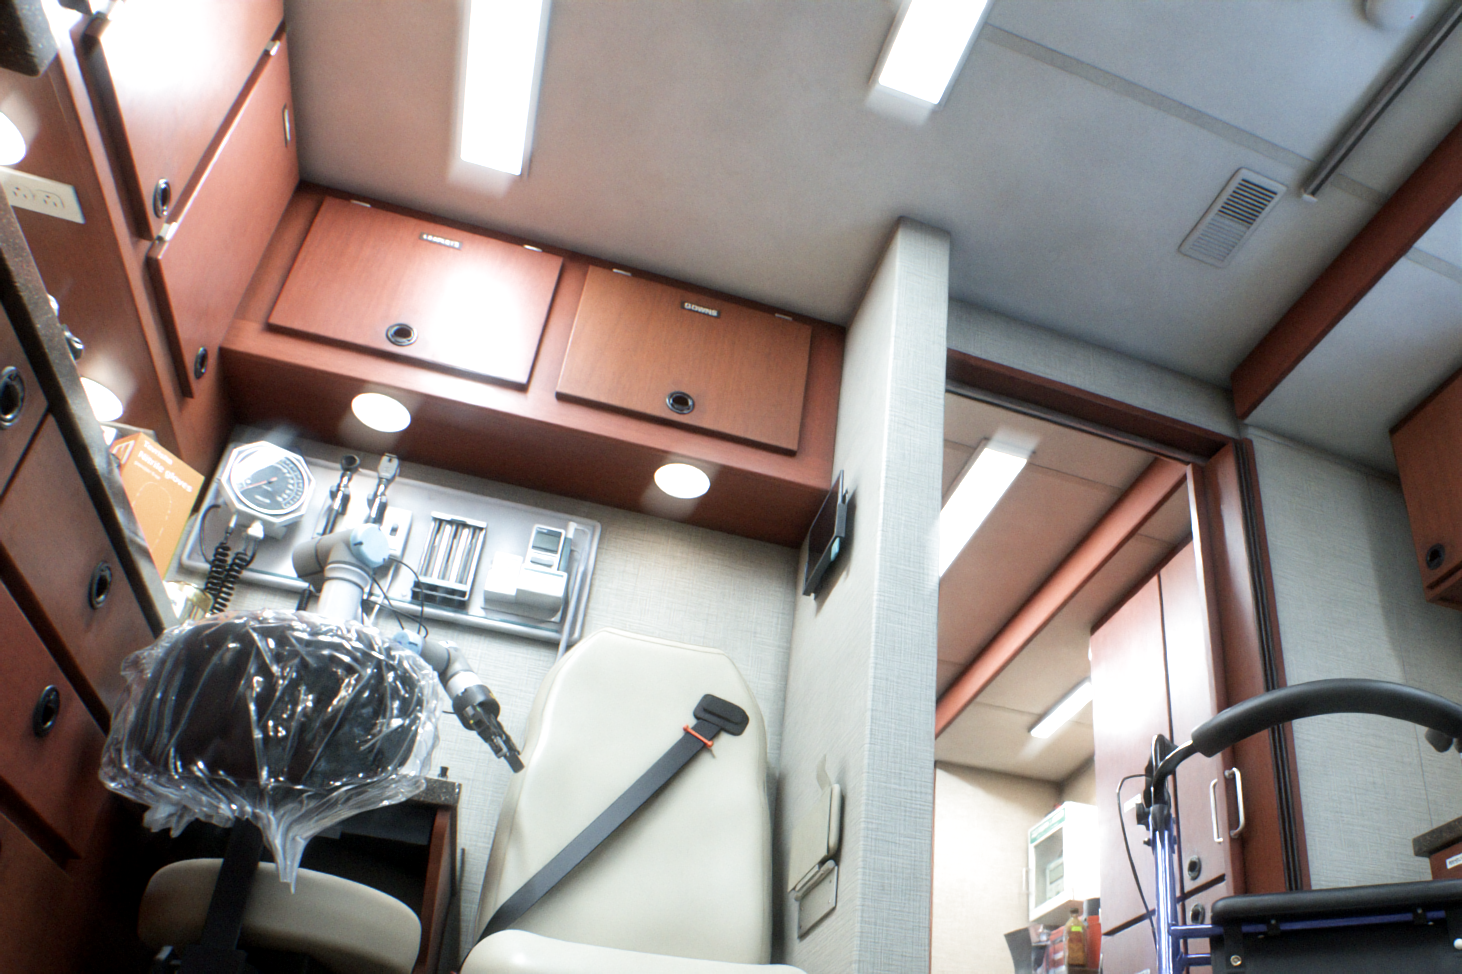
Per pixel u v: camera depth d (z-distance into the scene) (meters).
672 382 2.517
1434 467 2.706
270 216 2.185
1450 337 2.621
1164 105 2.250
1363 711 1.515
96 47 1.384
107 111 1.468
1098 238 2.574
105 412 1.908
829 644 2.295
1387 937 1.476
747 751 2.322
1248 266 2.639
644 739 2.246
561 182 2.415
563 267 2.558
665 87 2.211
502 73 2.140
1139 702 3.400
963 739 4.666
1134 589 3.615
